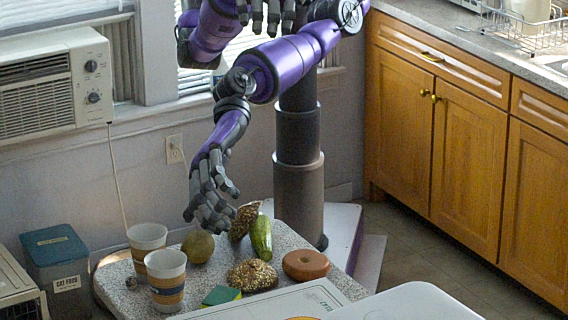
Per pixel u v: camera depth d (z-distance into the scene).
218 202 2.554
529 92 3.769
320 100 4.639
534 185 3.850
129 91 4.269
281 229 2.741
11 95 3.814
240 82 2.771
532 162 3.834
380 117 4.630
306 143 3.761
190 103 4.282
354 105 4.736
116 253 4.270
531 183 3.863
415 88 4.365
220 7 2.916
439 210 4.391
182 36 3.262
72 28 4.041
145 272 2.500
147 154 4.319
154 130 4.298
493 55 3.859
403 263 4.409
